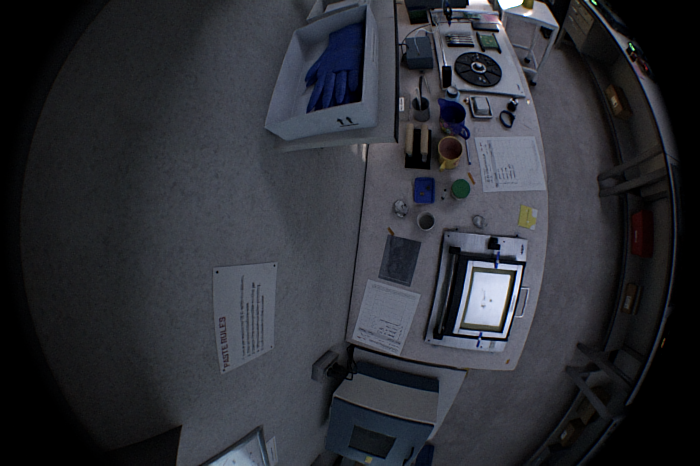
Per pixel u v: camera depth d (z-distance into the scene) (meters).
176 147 0.189
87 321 0.077
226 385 0.258
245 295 0.318
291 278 0.442
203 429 0.182
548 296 0.978
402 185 0.736
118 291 0.125
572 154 0.916
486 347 0.514
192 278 0.227
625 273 0.448
